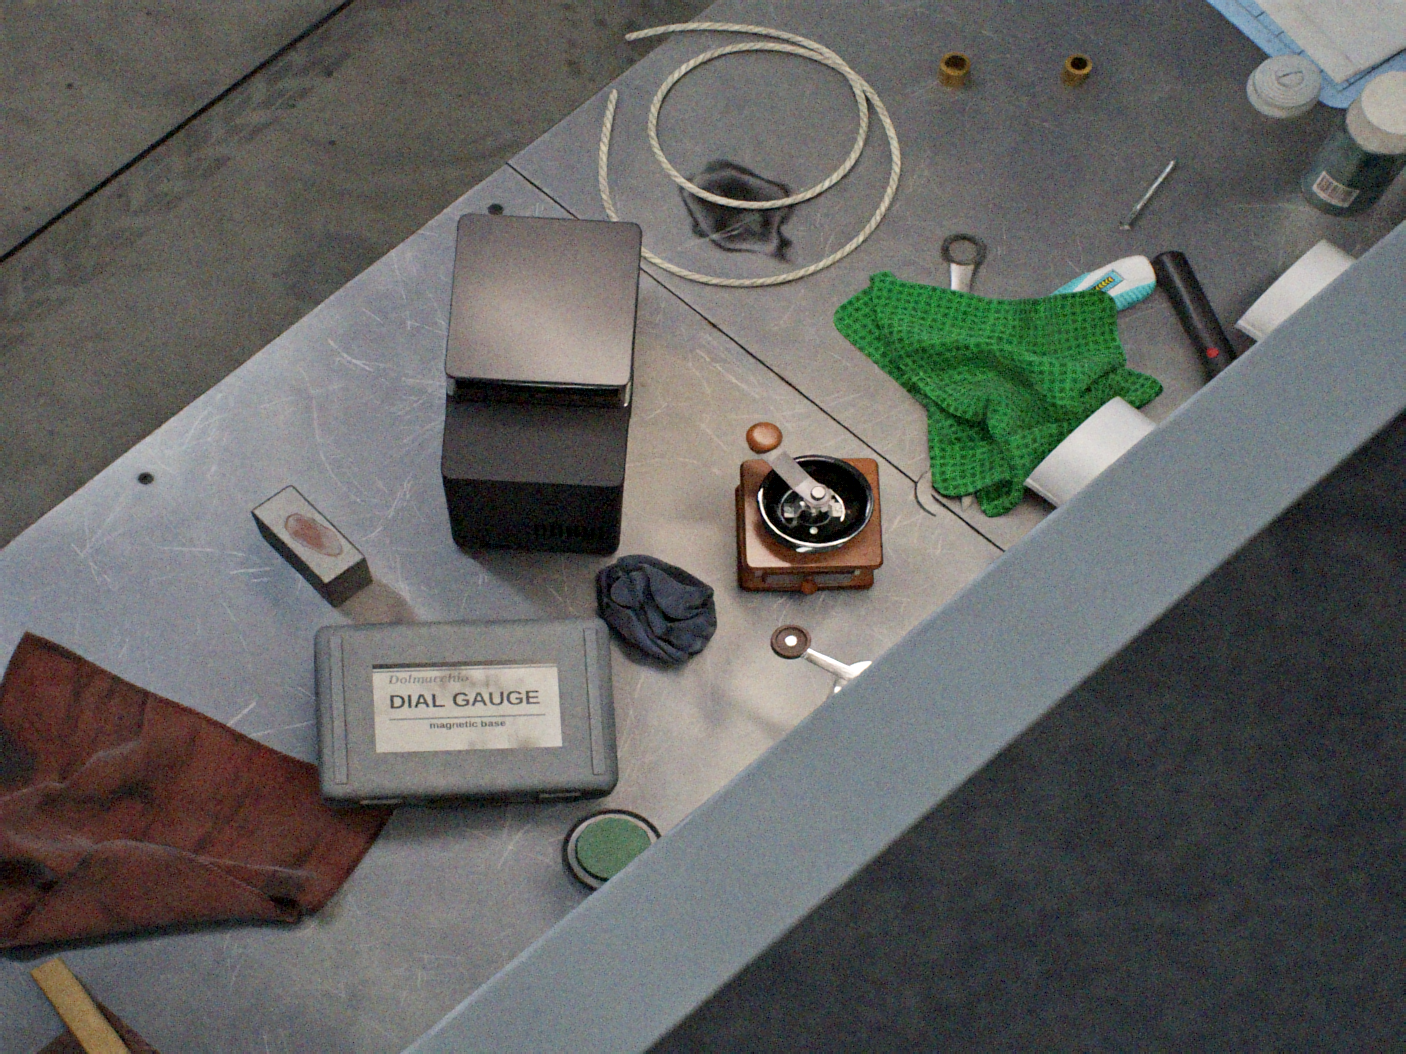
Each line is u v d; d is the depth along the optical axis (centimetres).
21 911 256.7
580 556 266.7
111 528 266.4
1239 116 279.5
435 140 372.8
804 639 245.8
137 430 361.9
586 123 277.7
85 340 364.8
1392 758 74.9
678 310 273.1
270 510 256.9
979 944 73.4
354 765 252.9
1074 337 271.9
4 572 265.1
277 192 370.5
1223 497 162.2
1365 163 263.9
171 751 260.1
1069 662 159.6
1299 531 76.4
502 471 241.8
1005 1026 72.9
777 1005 72.9
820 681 264.3
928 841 74.1
